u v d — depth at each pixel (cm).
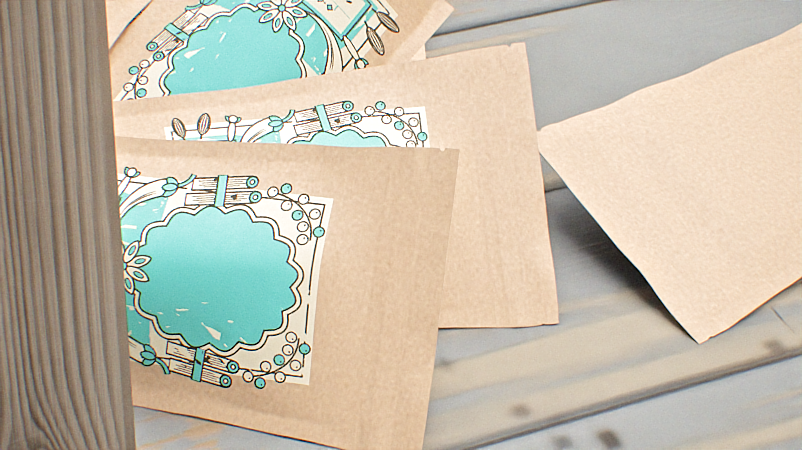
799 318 87.2
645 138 91.4
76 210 48.8
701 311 86.5
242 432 80.2
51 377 51.8
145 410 81.0
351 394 79.7
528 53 103.3
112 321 51.5
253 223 79.6
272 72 87.3
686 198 89.8
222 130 85.2
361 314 79.8
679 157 90.9
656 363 84.5
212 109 86.3
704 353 85.1
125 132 85.2
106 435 54.0
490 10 106.5
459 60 87.9
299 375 79.7
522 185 87.2
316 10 87.9
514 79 88.0
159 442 79.6
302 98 86.7
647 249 87.9
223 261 78.9
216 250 79.0
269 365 79.7
